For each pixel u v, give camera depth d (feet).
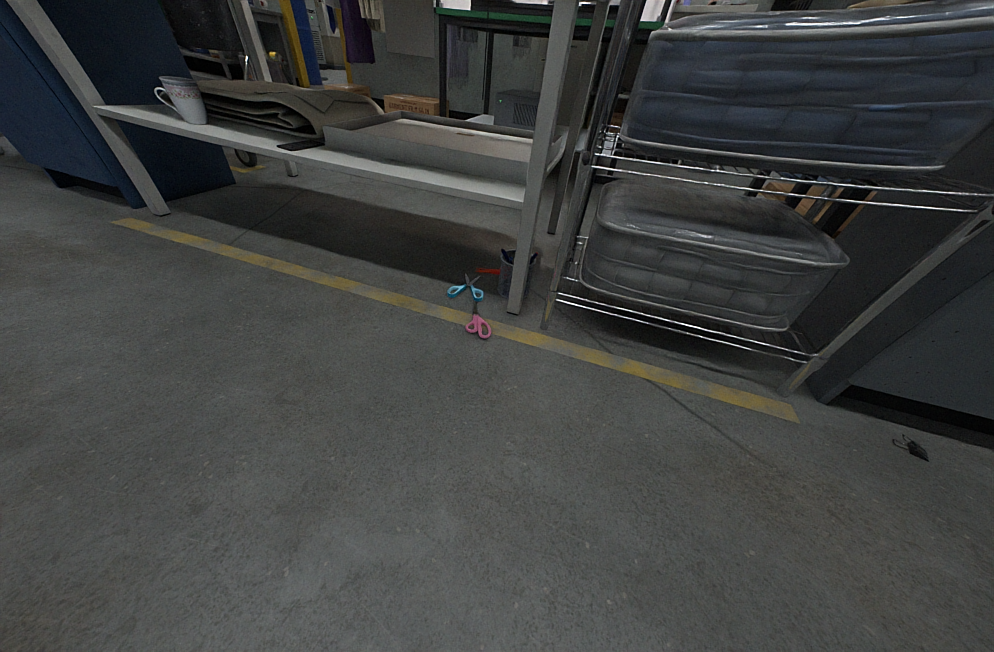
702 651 1.644
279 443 2.238
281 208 5.147
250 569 1.730
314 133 3.948
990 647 1.836
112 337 2.864
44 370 2.581
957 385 2.479
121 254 3.813
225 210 4.917
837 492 2.315
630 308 3.795
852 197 3.283
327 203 5.451
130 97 4.404
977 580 2.042
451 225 5.179
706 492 2.217
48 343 2.776
